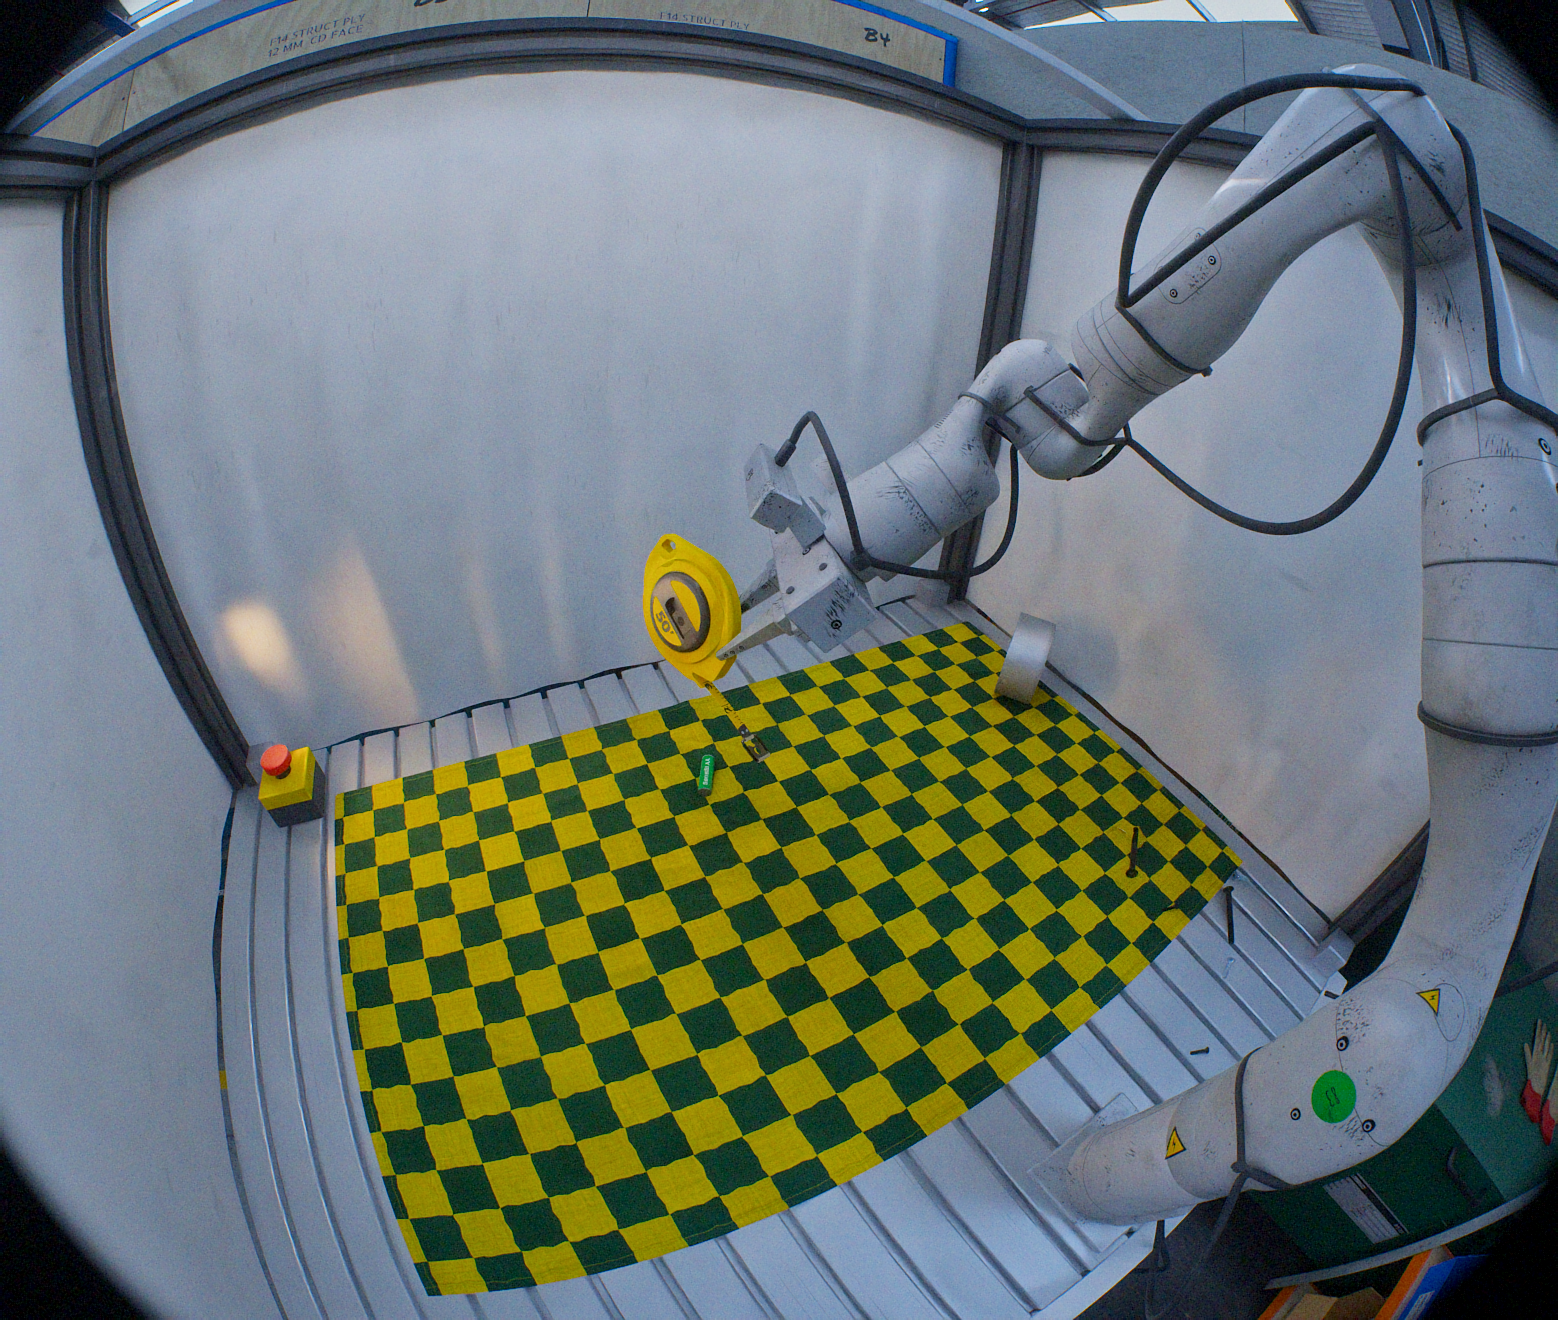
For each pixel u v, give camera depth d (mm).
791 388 679
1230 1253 470
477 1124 315
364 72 235
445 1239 220
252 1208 161
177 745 415
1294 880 516
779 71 419
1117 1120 329
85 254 152
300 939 404
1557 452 71
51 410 189
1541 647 81
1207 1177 170
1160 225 487
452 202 390
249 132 222
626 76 381
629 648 783
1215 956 457
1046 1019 427
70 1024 105
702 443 672
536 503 616
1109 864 567
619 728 700
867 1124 356
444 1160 280
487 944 454
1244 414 494
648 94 403
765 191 524
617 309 537
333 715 604
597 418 597
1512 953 101
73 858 187
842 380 708
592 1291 215
